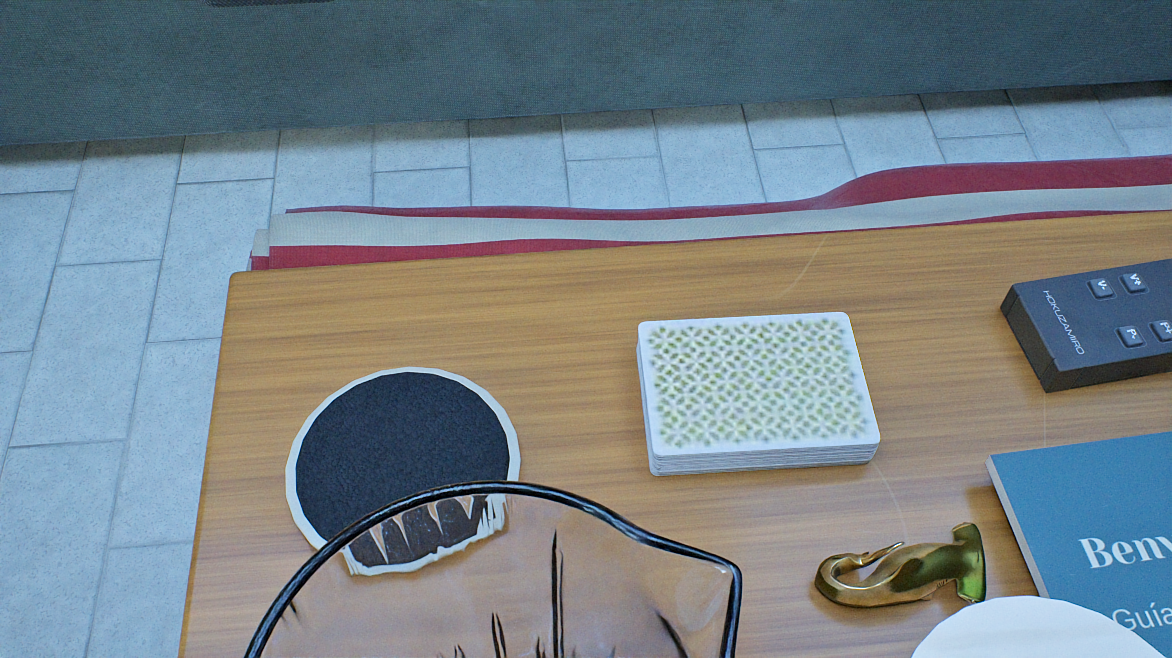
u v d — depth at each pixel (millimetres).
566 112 1074
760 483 406
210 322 964
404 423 406
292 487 393
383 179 1073
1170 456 396
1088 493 386
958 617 200
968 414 425
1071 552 372
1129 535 377
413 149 1099
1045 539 375
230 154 1091
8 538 837
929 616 376
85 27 936
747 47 1027
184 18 938
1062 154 1108
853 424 403
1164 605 361
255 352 438
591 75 1037
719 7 985
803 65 1053
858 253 475
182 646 366
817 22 1010
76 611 803
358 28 965
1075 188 941
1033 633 198
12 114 1007
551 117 1130
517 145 1104
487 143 1106
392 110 1049
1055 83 1107
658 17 988
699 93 1070
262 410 422
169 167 1079
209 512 395
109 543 836
